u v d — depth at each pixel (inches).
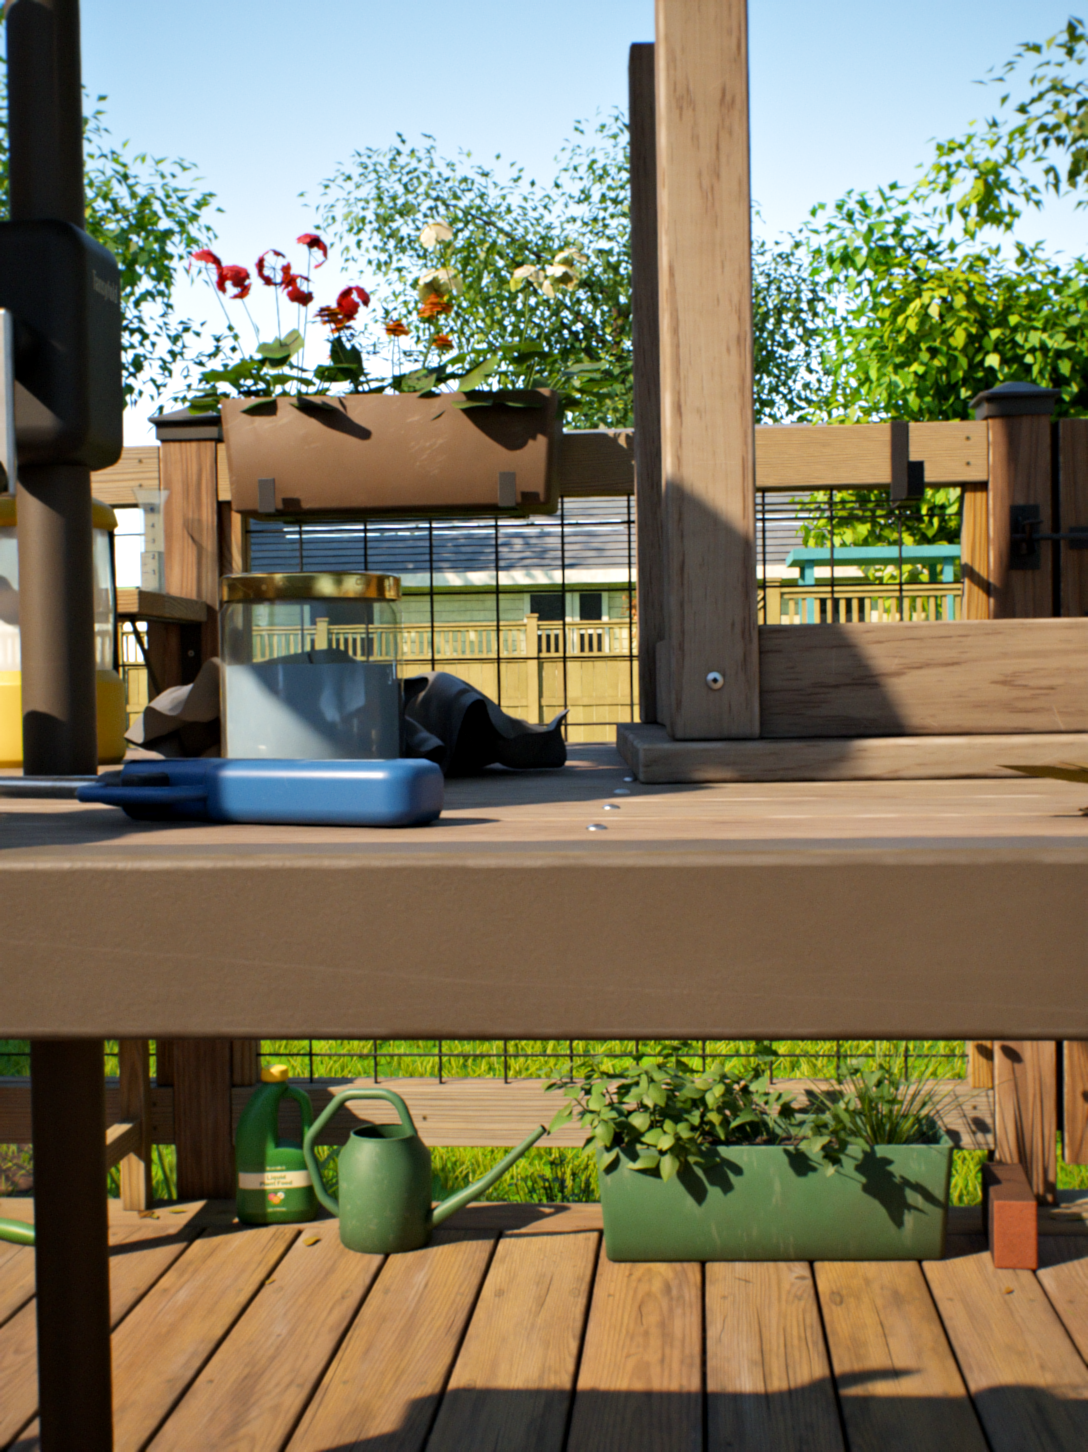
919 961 18.25
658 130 32.19
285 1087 105.04
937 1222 95.68
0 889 19.07
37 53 36.07
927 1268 94.86
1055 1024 18.15
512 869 18.59
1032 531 102.62
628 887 18.49
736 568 31.74
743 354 31.63
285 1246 100.40
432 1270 95.87
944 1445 73.02
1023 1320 86.96
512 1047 231.33
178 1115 110.17
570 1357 83.15
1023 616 104.89
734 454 31.68
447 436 100.12
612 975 18.53
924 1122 102.05
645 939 18.49
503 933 18.62
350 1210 99.19
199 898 18.89
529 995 18.61
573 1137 108.16
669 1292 91.83
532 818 23.98
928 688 32.13
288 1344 85.43
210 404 107.14
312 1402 78.47
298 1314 89.51
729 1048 232.52
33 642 36.45
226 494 108.88
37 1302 37.11
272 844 20.04
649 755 31.26
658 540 45.48
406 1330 87.00
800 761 31.22
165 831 22.65
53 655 36.41
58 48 36.22
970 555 105.67
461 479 100.30
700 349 31.64
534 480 99.96
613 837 20.68
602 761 40.86
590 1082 100.07
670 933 18.47
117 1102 110.56
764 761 31.23
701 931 18.44
